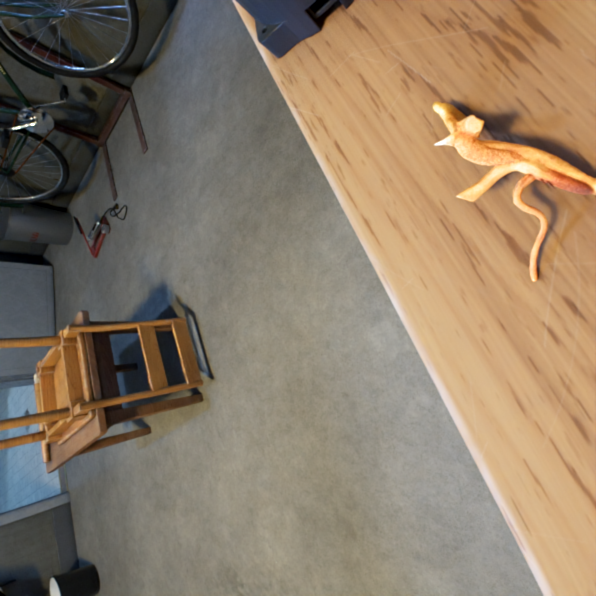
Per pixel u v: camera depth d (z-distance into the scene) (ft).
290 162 4.321
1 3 4.690
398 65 0.329
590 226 0.232
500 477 0.257
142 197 6.776
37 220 8.538
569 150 0.242
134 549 6.235
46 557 7.489
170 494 5.588
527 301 0.253
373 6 0.350
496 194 0.270
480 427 0.268
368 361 3.490
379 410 3.384
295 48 0.416
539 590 2.493
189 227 5.659
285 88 0.424
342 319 3.712
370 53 0.349
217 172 5.266
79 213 8.977
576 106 0.241
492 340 0.266
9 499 12.048
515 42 0.267
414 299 0.307
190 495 5.245
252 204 4.720
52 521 7.898
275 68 0.437
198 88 5.746
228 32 5.310
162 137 6.416
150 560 5.872
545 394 0.243
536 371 0.247
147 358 4.497
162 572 5.621
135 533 6.240
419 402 3.143
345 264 3.728
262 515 4.283
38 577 7.201
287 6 0.360
